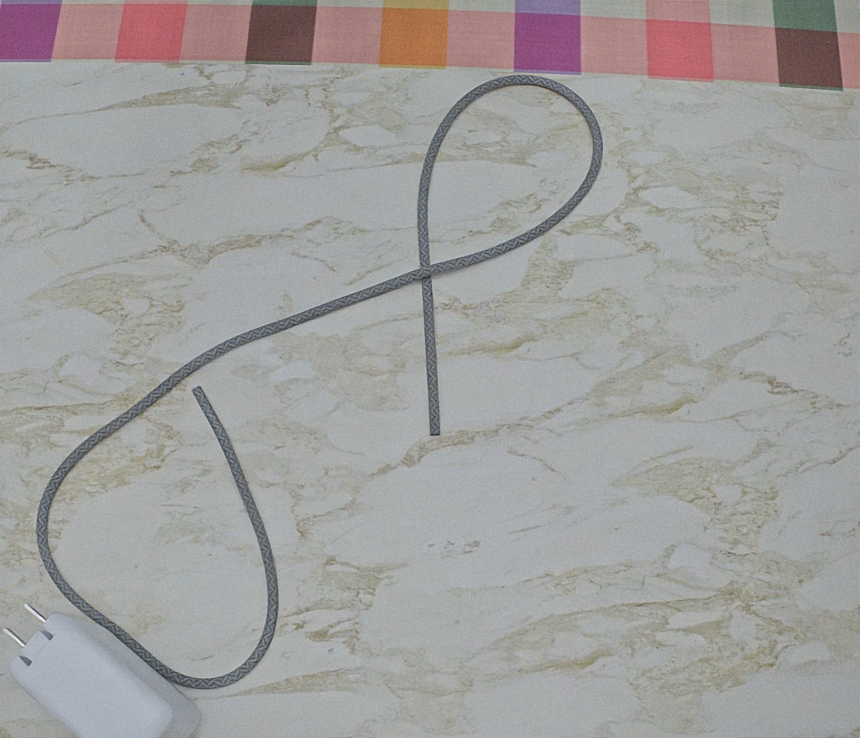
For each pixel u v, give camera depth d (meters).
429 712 0.504
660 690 0.507
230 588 0.519
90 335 0.551
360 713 0.504
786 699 0.506
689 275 0.561
